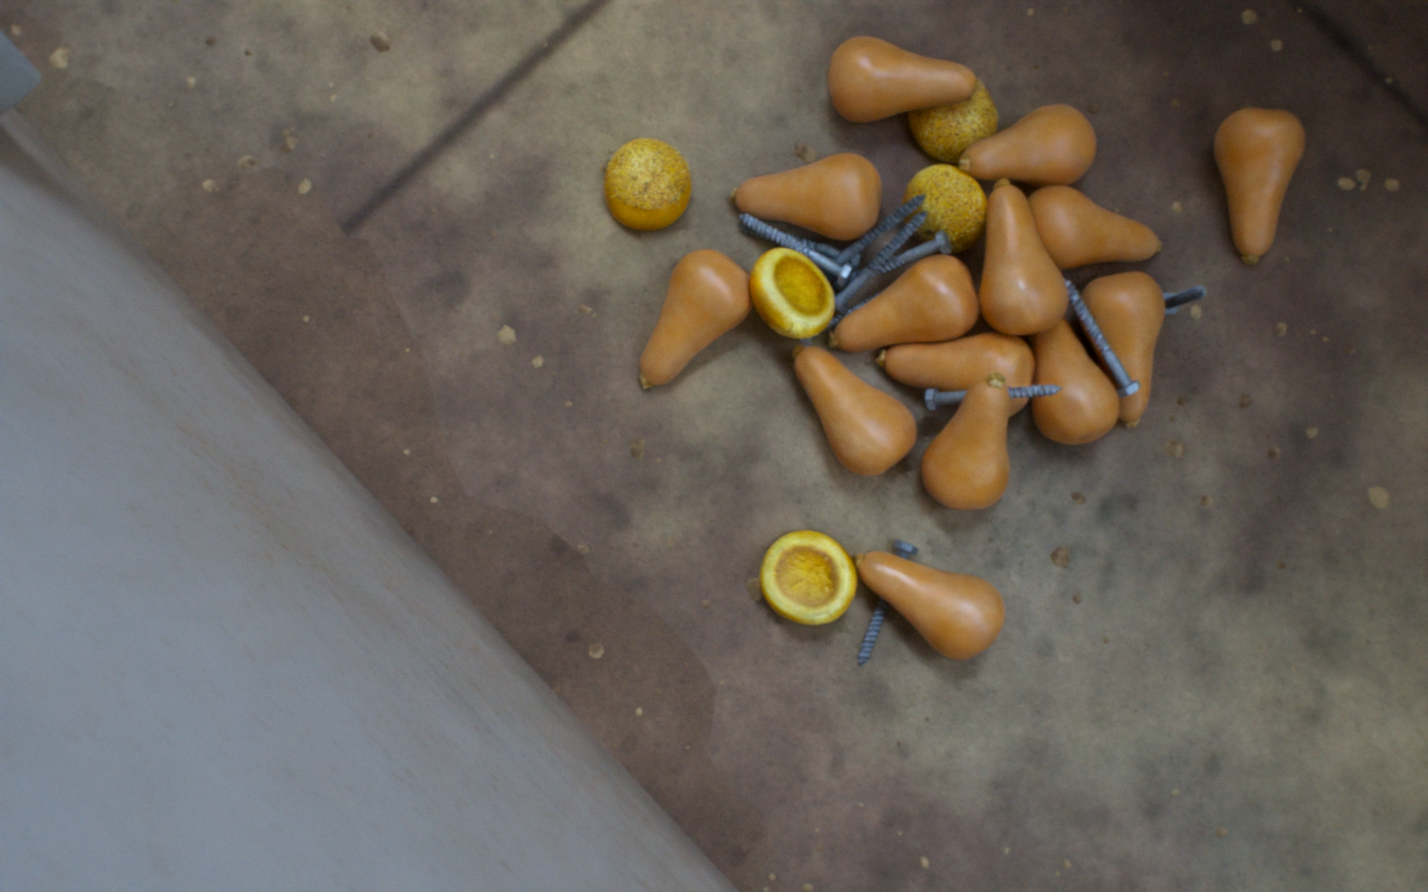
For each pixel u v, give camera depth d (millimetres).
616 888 661
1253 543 1003
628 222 1016
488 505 1006
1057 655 993
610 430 1013
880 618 987
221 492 628
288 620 552
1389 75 1049
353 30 1053
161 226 1028
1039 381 977
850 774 982
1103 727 986
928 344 990
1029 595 998
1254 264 1019
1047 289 936
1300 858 975
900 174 1039
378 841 436
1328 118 1045
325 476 901
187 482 591
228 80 1048
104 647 376
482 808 572
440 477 1008
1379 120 1045
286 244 1029
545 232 1033
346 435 1011
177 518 535
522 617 993
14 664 324
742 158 1040
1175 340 1023
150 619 423
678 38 1052
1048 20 1055
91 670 357
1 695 307
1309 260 1031
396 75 1048
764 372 1019
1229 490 1008
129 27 1053
